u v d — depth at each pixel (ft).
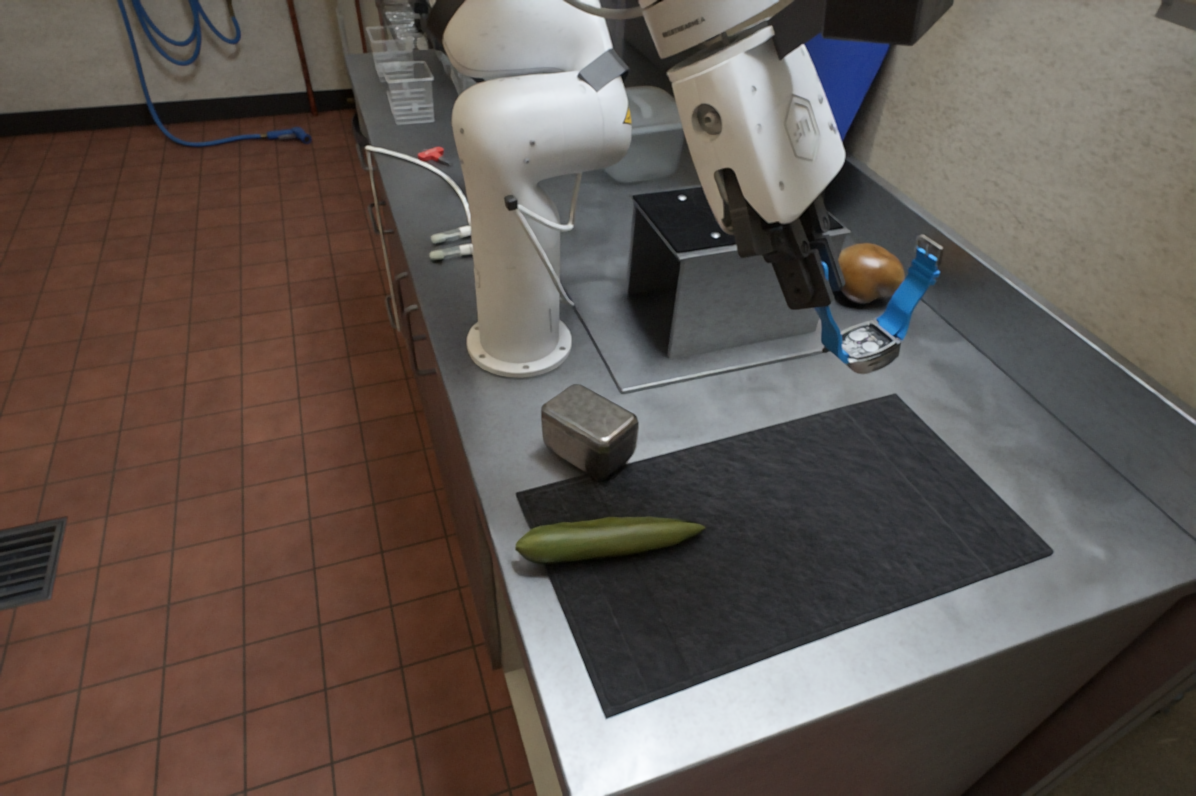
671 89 5.070
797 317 2.961
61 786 4.330
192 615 5.177
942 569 2.214
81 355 7.127
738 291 2.749
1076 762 3.359
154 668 4.882
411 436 6.560
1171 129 2.274
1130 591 2.206
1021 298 2.803
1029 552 2.278
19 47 9.848
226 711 4.699
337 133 11.109
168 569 5.438
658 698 1.879
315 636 5.108
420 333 4.660
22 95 10.213
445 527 5.848
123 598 5.246
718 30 1.276
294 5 10.591
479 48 2.225
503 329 2.680
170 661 4.923
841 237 2.742
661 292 3.210
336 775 4.452
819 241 1.567
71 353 7.141
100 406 6.635
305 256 8.601
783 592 2.125
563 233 3.573
